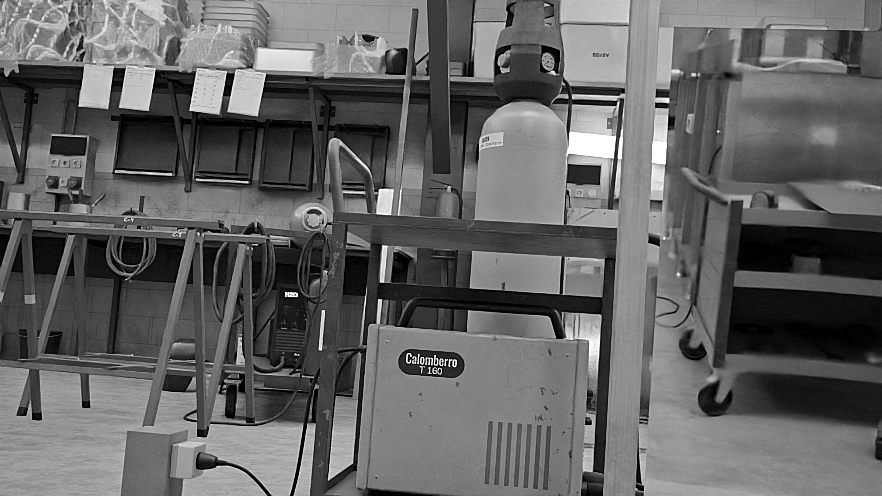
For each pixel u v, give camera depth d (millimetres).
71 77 6213
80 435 3092
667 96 5506
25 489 2157
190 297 6318
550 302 1962
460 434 1657
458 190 5932
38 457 2604
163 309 6332
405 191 6217
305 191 6299
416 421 1669
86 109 6550
